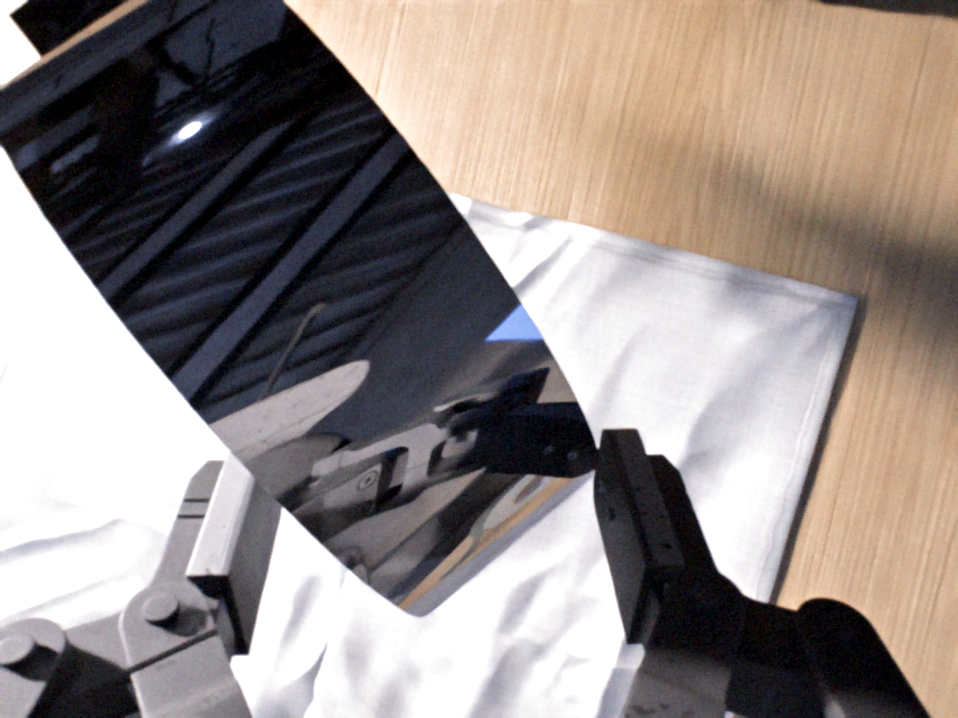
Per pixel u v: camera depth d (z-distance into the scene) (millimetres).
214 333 108
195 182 110
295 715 332
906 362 322
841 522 325
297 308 110
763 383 323
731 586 116
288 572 331
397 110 325
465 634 330
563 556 328
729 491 325
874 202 321
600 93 323
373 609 331
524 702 330
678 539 130
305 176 111
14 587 335
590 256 324
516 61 324
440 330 117
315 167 111
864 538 325
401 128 326
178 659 103
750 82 321
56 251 330
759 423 324
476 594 329
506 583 329
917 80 319
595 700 329
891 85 319
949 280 321
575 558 328
